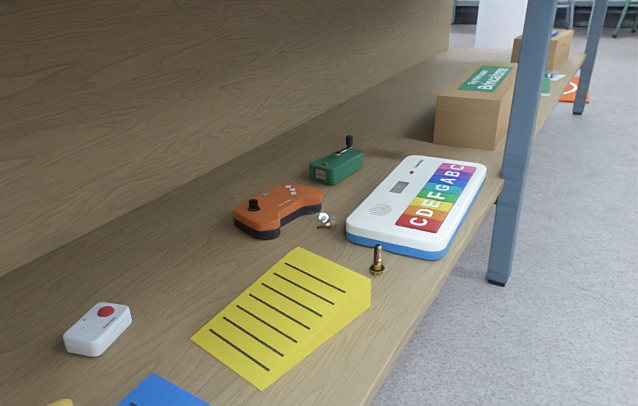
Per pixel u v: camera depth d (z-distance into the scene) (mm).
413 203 804
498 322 965
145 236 807
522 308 1001
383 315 615
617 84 2537
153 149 904
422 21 1916
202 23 946
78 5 733
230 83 1046
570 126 1987
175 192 955
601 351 893
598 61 3034
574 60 1916
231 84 1049
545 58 865
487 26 2849
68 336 563
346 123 1314
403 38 1792
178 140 951
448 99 1101
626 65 2908
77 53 746
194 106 970
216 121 1032
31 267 736
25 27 677
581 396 806
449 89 1150
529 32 851
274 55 1157
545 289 1054
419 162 968
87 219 816
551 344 910
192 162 996
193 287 678
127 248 775
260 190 953
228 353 558
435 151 1111
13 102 682
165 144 926
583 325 954
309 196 846
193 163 999
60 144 751
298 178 999
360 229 746
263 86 1145
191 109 965
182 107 944
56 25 712
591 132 1916
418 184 877
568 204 1395
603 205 1384
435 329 951
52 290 683
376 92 1595
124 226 839
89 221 820
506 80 1207
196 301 650
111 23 784
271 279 640
